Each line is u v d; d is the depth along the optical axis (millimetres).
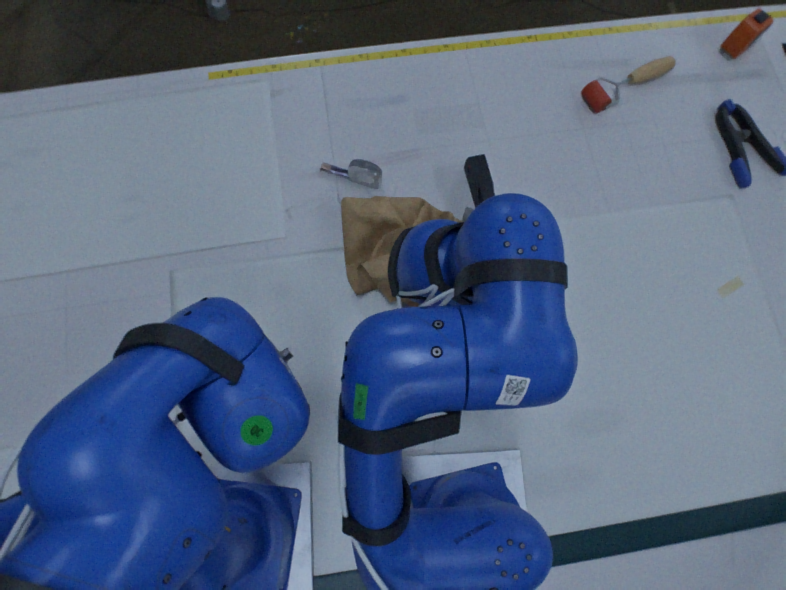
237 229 842
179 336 320
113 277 817
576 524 730
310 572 696
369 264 759
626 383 785
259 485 711
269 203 855
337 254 833
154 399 297
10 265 819
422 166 879
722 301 822
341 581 702
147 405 293
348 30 1996
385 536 418
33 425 754
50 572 249
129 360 311
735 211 865
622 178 879
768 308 820
